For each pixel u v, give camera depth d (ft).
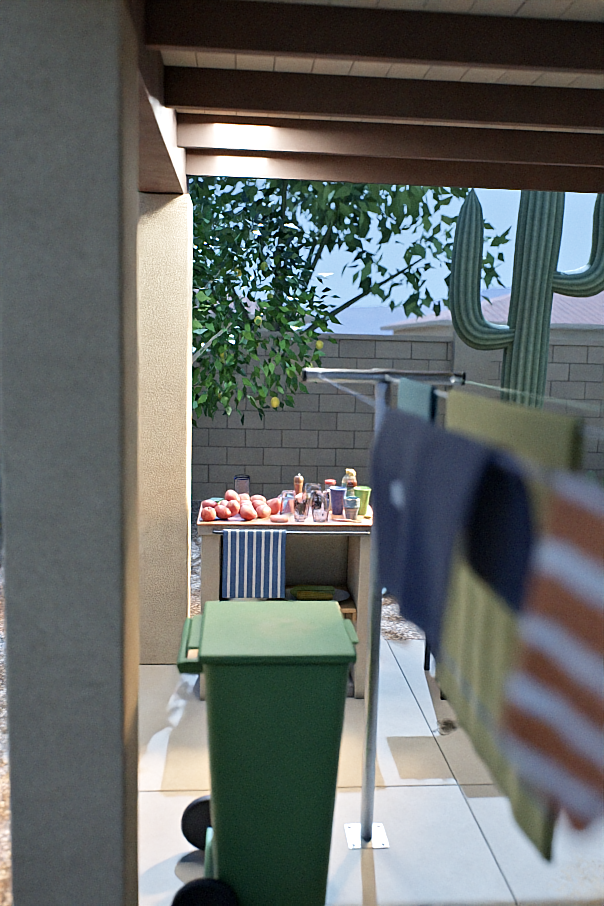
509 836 9.581
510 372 24.192
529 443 4.302
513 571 2.821
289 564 14.219
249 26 7.807
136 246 6.569
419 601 3.455
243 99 9.794
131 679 6.658
